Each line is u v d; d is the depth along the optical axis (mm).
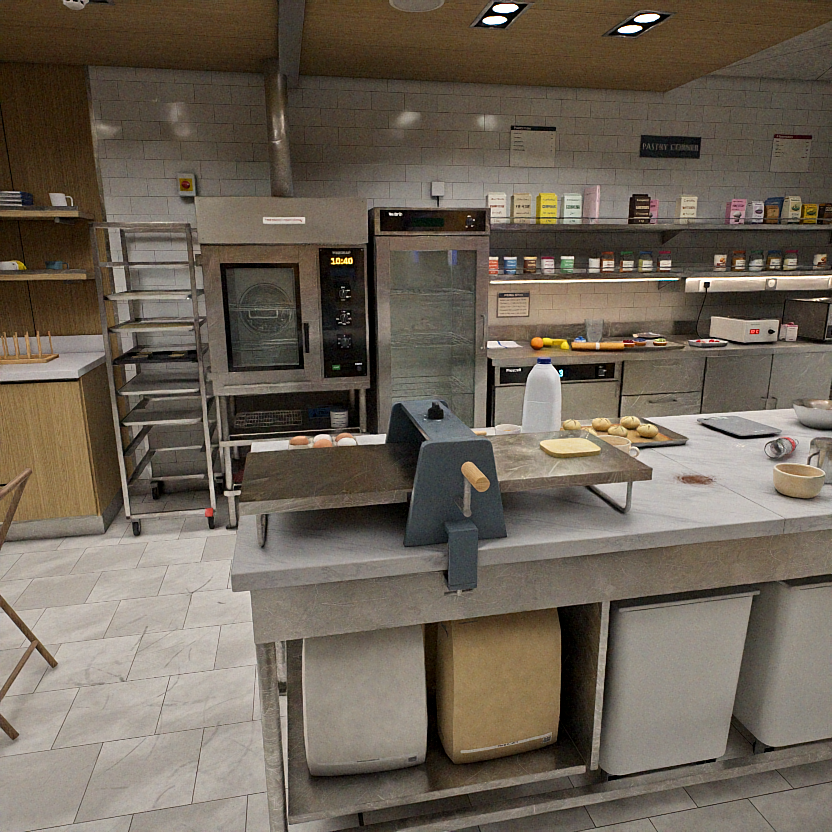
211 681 2260
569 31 2986
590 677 1537
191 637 2523
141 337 3829
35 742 1981
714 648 1662
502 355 3657
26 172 3507
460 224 3332
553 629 1572
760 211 4204
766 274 4260
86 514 3375
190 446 3981
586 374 3682
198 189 3699
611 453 1505
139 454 3991
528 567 1369
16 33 2952
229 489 3468
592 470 1387
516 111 3954
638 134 4143
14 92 3408
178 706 2135
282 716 2085
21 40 3046
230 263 3129
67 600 2804
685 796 1764
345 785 1530
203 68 3520
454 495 1291
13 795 1786
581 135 4070
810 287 4386
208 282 3127
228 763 1893
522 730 1596
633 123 4119
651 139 4163
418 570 1273
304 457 1504
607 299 4374
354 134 3798
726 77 4170
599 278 4031
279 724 1350
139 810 1734
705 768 1642
